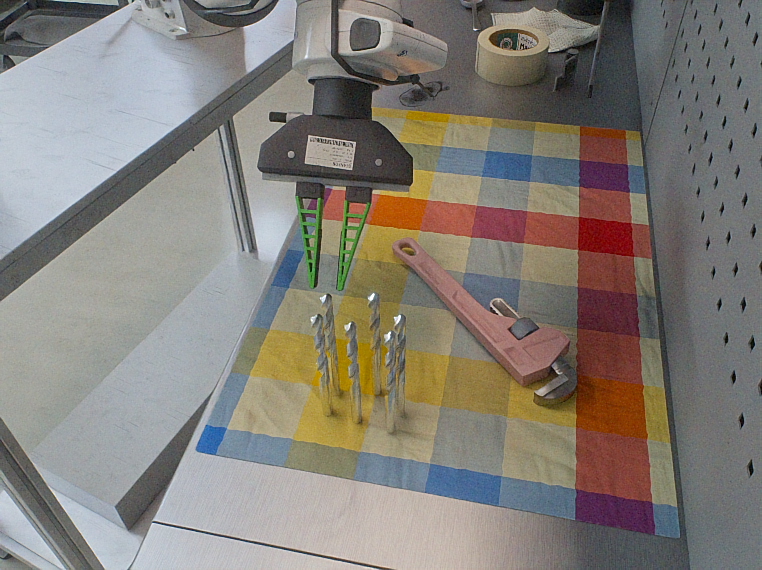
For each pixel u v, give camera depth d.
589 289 0.763
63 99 1.126
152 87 1.149
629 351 0.699
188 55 1.229
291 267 0.798
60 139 1.040
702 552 0.519
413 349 0.706
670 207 0.766
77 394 1.858
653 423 0.637
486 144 0.972
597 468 0.605
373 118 1.027
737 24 0.611
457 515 0.577
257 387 0.676
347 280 0.781
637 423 0.637
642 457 0.612
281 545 0.562
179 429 1.474
